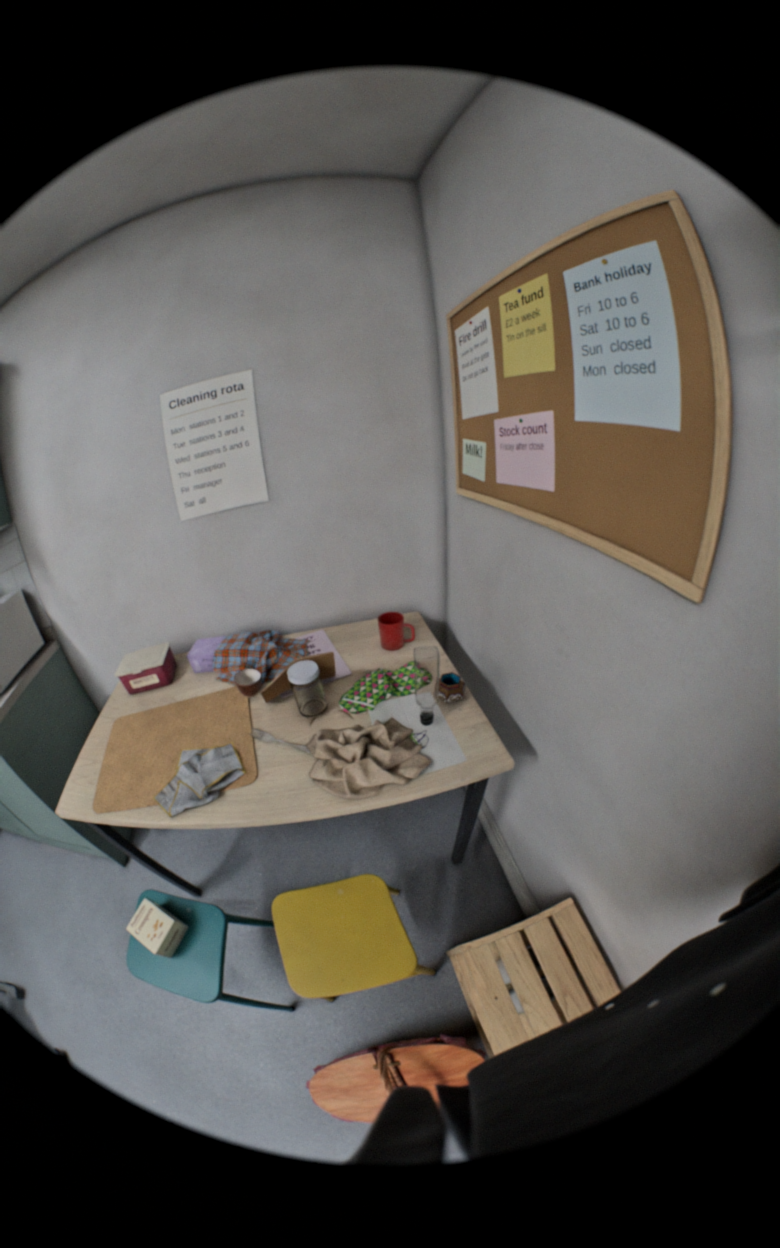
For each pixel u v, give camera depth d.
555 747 0.647
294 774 0.623
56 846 0.779
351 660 0.970
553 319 0.349
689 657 0.305
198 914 0.492
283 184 0.334
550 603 0.614
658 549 0.328
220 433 0.782
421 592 1.196
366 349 0.759
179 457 0.778
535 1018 0.254
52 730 0.751
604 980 0.284
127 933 0.564
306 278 0.594
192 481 0.825
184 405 0.706
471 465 0.797
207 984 0.321
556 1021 0.229
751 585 0.203
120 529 0.817
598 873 0.463
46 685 0.778
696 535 0.264
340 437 0.881
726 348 0.124
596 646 0.495
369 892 0.598
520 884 0.808
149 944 0.338
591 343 0.306
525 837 0.804
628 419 0.310
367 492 0.982
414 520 1.061
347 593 1.131
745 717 0.212
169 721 0.748
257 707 0.808
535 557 0.636
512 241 0.315
